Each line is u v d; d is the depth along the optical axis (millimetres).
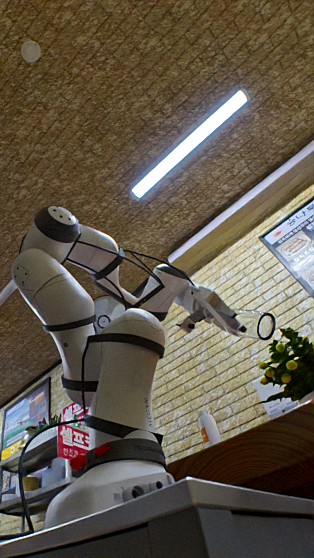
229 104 1481
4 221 2048
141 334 505
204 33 1261
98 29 1261
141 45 1312
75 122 1604
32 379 3389
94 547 199
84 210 2012
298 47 1284
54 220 631
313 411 372
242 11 1193
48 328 609
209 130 1591
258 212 1882
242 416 1500
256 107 1509
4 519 2669
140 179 1860
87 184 1881
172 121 1596
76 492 348
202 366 1830
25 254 623
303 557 185
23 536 300
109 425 451
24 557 264
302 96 1444
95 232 776
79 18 1225
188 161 1769
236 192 1910
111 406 477
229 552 142
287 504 213
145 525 182
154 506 171
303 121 1543
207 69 1382
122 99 1514
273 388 1329
